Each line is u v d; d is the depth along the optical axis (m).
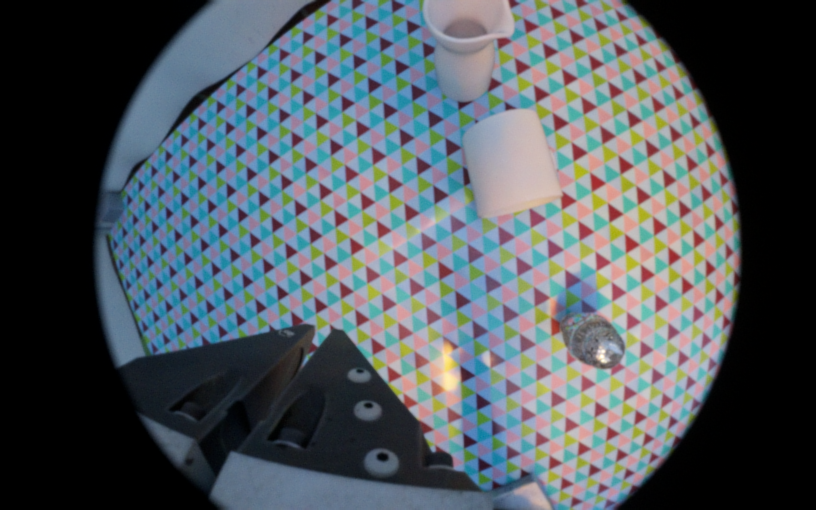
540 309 0.325
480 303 0.335
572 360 0.321
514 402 0.333
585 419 0.320
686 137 0.291
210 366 0.063
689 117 0.289
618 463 0.315
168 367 0.057
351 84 0.348
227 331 0.388
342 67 0.349
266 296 0.376
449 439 0.346
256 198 0.373
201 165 0.386
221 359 0.067
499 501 0.321
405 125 0.340
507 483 0.337
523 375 0.330
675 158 0.295
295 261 0.367
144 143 0.374
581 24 0.304
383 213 0.348
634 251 0.307
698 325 0.296
